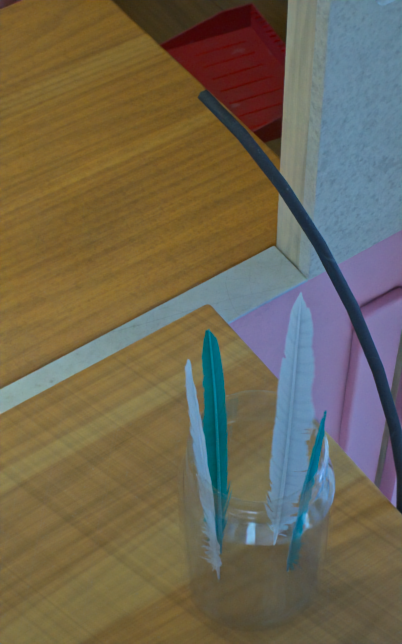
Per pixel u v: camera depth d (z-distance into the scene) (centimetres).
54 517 77.7
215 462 69.1
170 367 84.5
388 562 75.7
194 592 74.6
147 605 74.1
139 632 73.1
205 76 197.4
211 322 86.8
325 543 76.5
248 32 204.0
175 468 79.8
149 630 73.2
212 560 73.5
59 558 76.0
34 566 75.7
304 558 75.9
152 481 79.3
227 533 77.0
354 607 74.0
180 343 85.7
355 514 77.7
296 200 72.4
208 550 76.3
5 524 77.4
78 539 76.8
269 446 80.8
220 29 202.7
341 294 72.3
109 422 81.9
